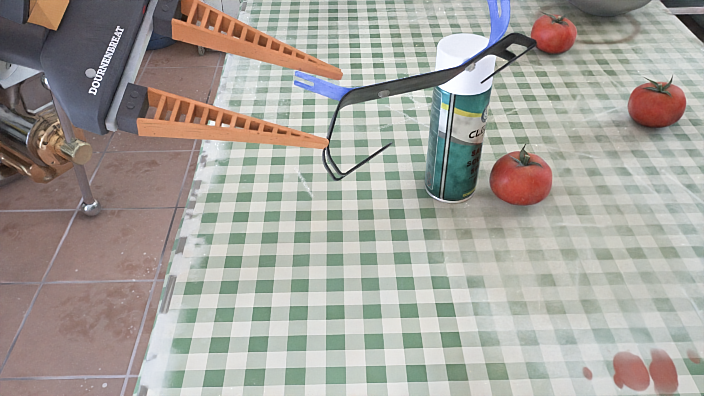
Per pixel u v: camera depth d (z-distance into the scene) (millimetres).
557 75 972
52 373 1454
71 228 1837
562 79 962
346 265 661
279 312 612
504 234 696
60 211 1896
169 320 605
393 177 776
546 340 585
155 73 2555
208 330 596
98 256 1747
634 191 753
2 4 307
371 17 1141
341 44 1058
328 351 576
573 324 599
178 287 638
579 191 753
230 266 660
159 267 1714
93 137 2201
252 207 734
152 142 2175
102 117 359
